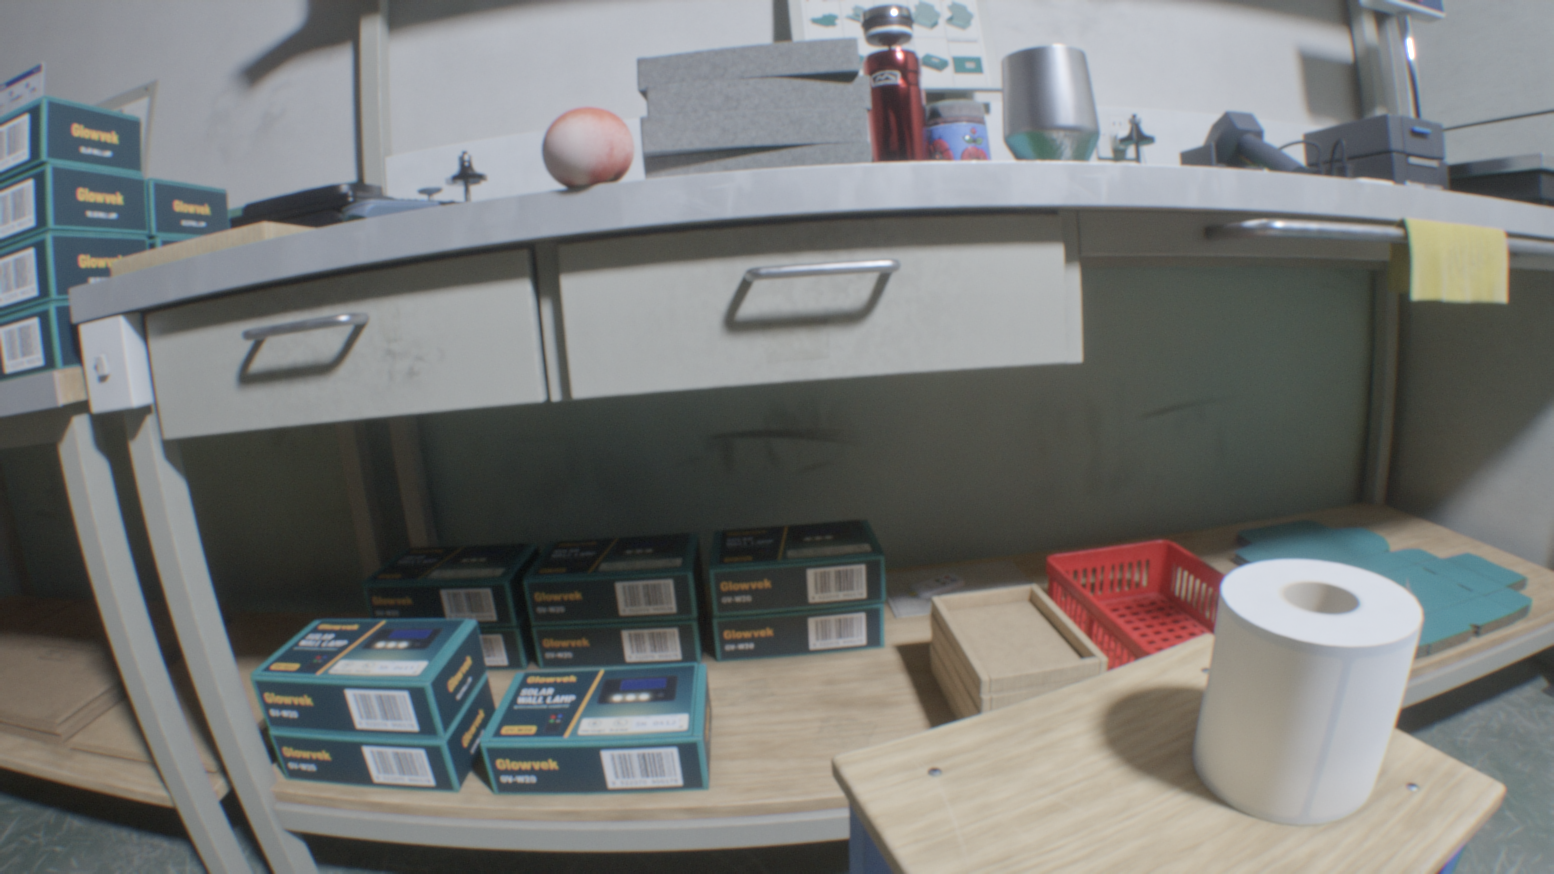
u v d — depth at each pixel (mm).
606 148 494
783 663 968
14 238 499
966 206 532
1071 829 291
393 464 1255
